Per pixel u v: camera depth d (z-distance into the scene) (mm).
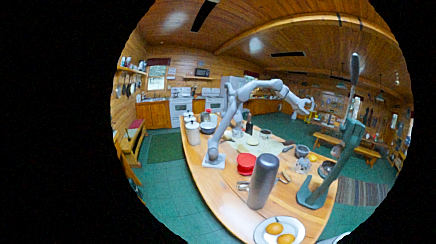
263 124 3876
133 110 711
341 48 1310
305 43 1769
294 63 3547
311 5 577
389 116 1587
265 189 206
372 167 943
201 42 2051
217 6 733
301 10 759
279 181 437
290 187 391
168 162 935
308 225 134
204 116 910
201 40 1918
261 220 193
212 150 431
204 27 1298
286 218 192
